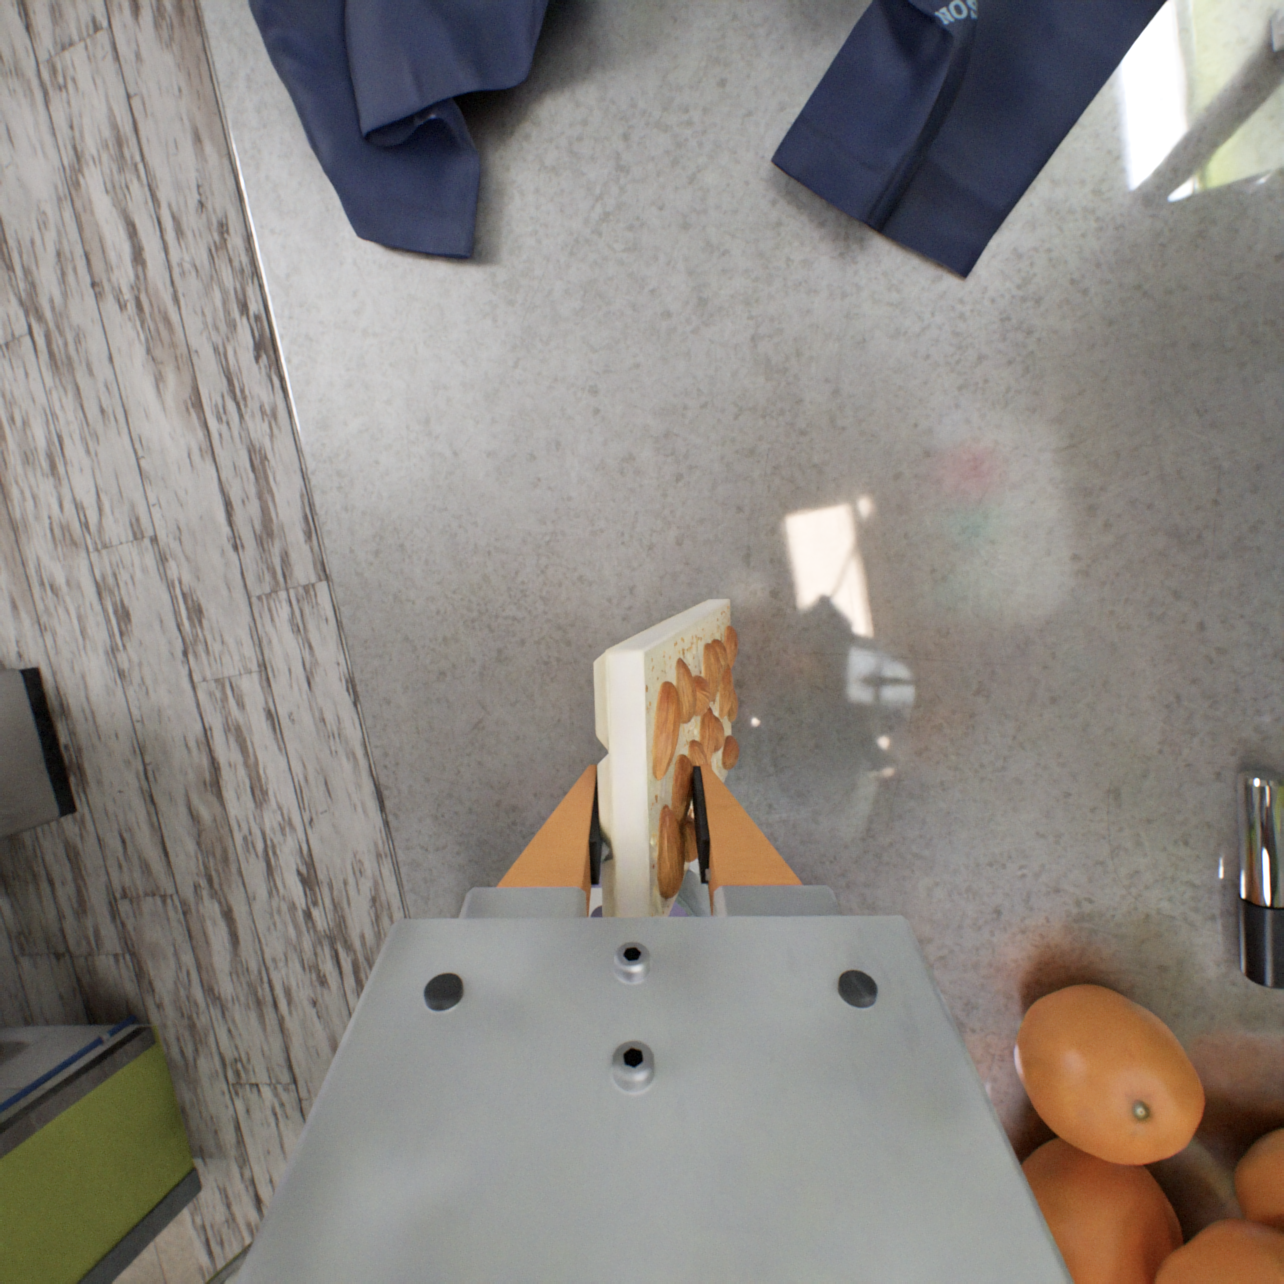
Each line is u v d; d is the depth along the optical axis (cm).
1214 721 26.8
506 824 35.4
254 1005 152.2
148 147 127.7
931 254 26.6
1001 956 30.1
